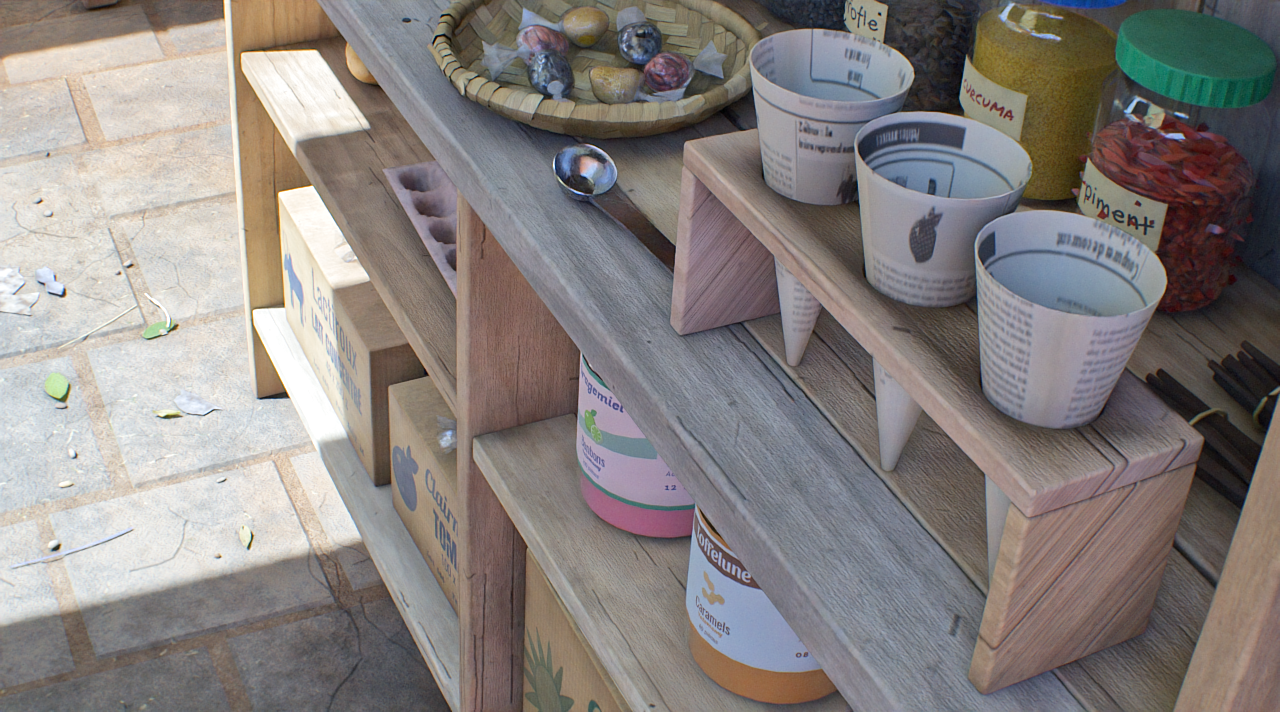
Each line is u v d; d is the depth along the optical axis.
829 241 0.725
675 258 0.824
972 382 0.646
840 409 0.797
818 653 0.695
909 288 0.684
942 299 0.686
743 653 1.080
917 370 0.651
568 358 1.323
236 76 1.865
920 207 0.654
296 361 1.952
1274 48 0.877
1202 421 0.766
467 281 1.244
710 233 0.812
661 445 0.800
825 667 0.692
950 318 0.681
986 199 0.650
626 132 0.982
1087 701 0.649
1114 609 0.659
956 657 0.667
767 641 1.068
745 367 0.821
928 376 0.648
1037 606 0.632
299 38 1.875
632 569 1.207
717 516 0.759
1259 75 0.809
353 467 1.803
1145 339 0.860
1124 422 0.630
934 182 0.717
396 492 1.728
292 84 1.791
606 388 1.176
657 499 1.206
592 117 0.962
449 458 1.585
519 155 0.979
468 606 1.418
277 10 1.845
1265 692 0.578
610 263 0.890
